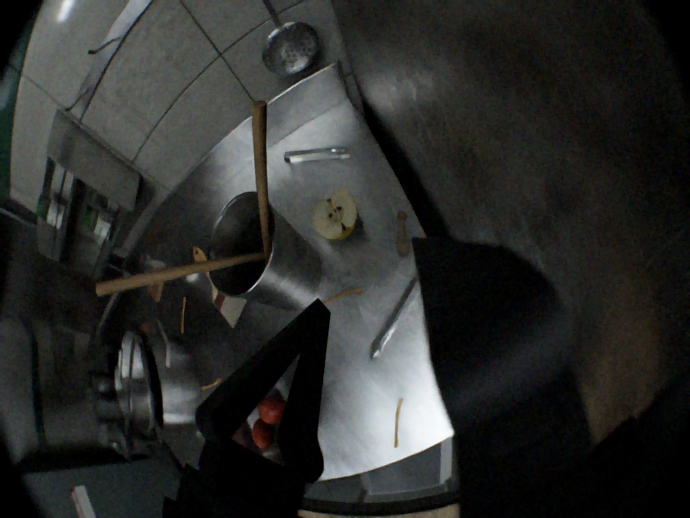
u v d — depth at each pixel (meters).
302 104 0.443
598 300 0.054
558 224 0.083
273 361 0.082
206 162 0.441
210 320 0.444
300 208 0.438
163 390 0.305
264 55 0.294
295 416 0.084
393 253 0.372
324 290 0.389
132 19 0.096
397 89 0.245
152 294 0.512
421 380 0.316
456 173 0.205
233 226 0.317
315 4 0.272
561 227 0.080
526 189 0.105
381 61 0.238
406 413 0.309
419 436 0.293
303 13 0.282
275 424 0.356
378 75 0.279
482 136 0.132
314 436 0.082
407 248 0.349
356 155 0.432
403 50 0.171
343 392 0.342
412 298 0.324
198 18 0.192
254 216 0.333
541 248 0.107
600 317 0.052
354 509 0.278
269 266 0.254
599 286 0.052
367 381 0.337
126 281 0.165
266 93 0.406
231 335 0.420
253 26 0.266
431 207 0.341
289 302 0.342
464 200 0.213
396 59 0.197
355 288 0.376
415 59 0.162
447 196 0.257
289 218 0.440
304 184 0.448
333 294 0.383
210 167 0.458
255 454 0.059
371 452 0.305
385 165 0.411
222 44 0.265
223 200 0.509
